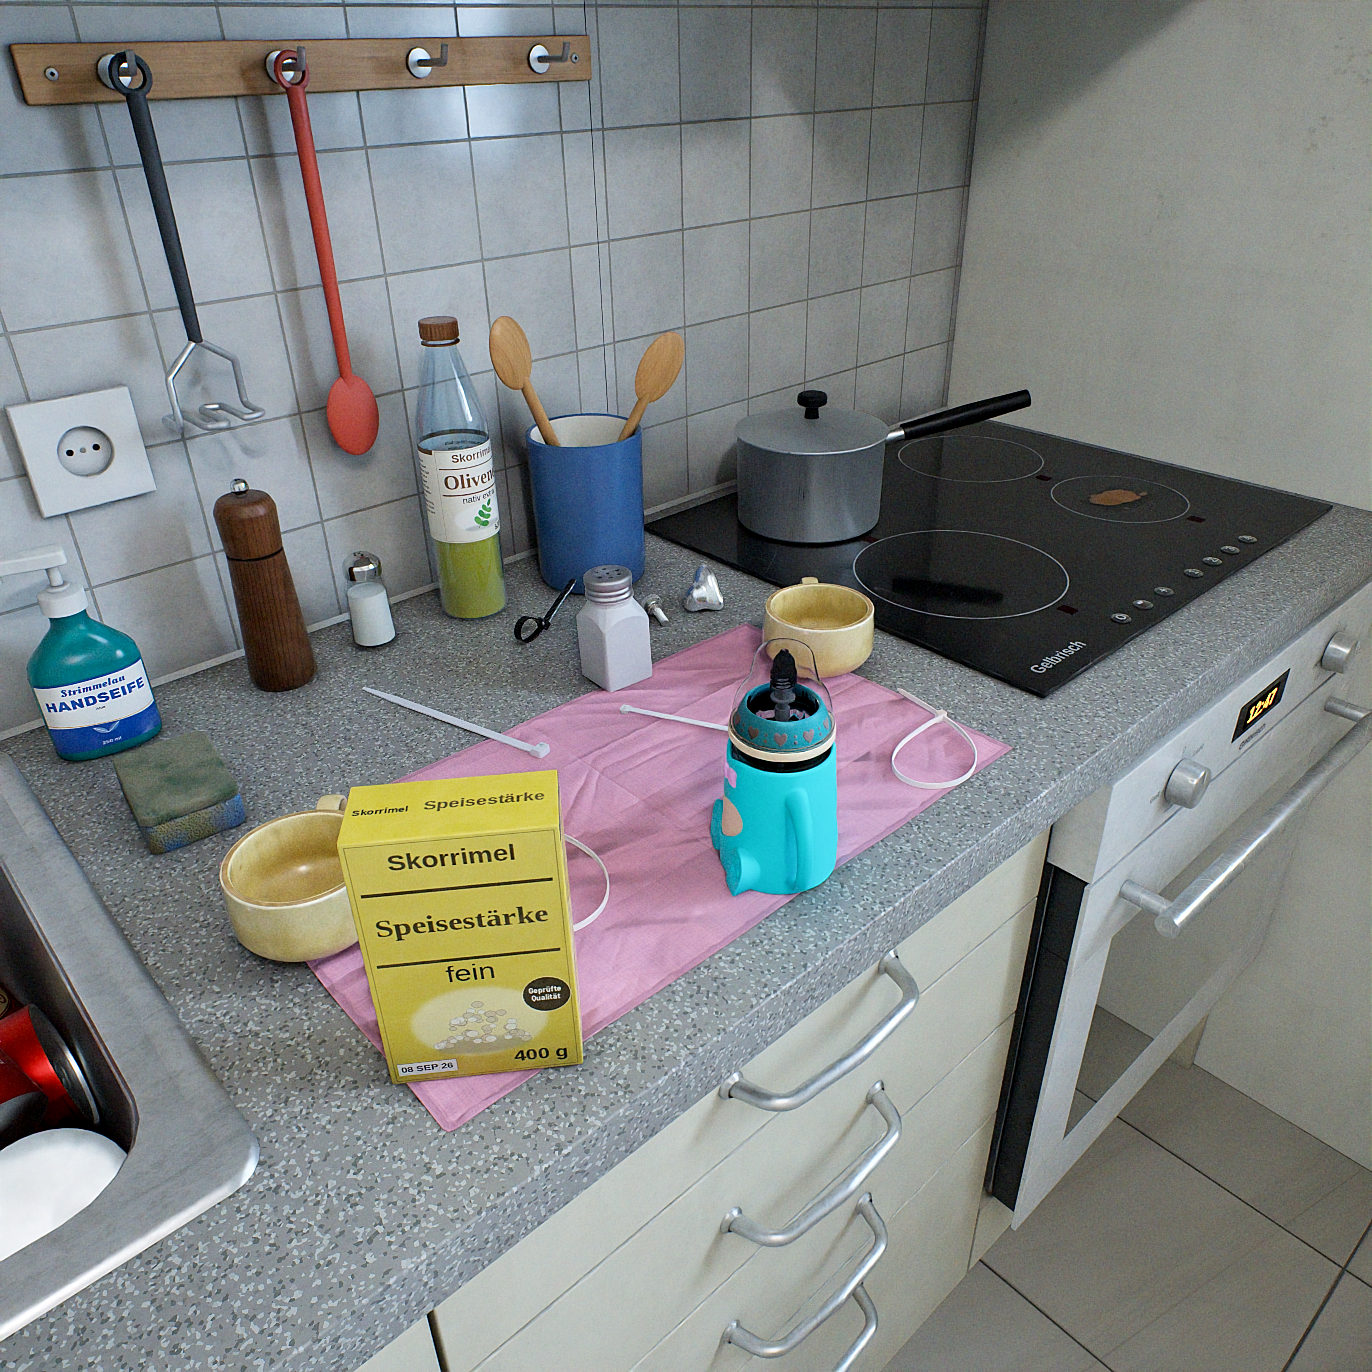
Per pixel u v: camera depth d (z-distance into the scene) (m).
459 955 0.522
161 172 0.754
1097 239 1.330
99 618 0.881
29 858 0.728
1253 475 1.291
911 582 1.061
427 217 0.944
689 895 0.683
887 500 1.253
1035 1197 1.155
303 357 0.915
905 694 0.879
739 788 0.659
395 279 0.945
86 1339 0.455
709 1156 0.714
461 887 0.501
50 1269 0.479
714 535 1.175
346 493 0.988
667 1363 0.787
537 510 1.046
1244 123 1.167
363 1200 0.507
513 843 0.492
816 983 0.640
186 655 0.942
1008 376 1.488
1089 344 1.385
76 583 0.800
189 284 0.794
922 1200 1.038
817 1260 0.911
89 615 0.875
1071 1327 1.331
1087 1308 1.350
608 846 0.727
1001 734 0.836
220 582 0.938
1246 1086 1.611
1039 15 1.287
